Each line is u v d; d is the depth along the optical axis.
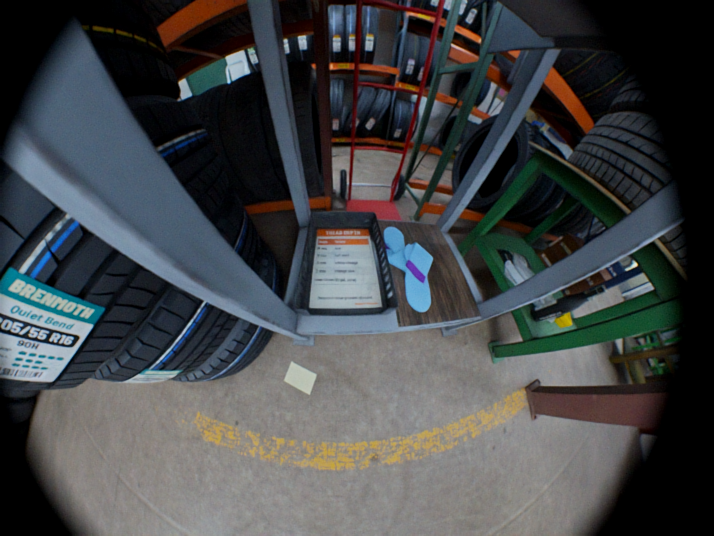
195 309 0.187
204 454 0.244
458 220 0.877
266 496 0.209
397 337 0.478
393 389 0.388
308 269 0.402
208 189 0.176
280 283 0.520
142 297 0.096
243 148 0.392
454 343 0.448
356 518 0.184
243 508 0.176
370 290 0.366
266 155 0.440
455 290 0.363
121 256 0.069
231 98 0.294
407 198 0.996
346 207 0.891
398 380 0.402
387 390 0.388
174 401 0.313
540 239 0.860
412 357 0.437
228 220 0.250
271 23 0.090
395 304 0.294
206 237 0.086
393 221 0.527
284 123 0.237
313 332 0.315
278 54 0.132
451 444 0.271
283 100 0.199
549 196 0.383
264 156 0.437
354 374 0.419
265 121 0.346
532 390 0.278
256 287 0.162
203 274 0.084
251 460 0.264
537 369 0.321
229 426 0.310
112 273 0.062
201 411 0.318
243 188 0.569
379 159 1.529
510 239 0.512
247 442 0.292
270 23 0.090
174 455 0.213
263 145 0.409
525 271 0.367
